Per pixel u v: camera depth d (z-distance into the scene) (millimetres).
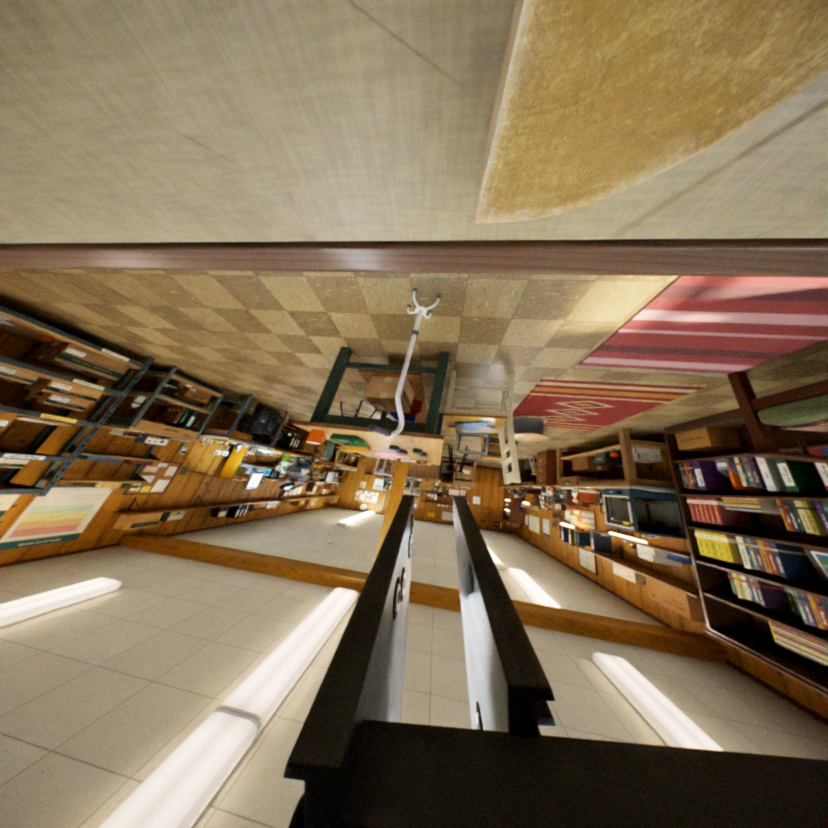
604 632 1922
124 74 69
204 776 742
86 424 1861
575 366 1476
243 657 1286
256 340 1655
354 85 66
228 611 1661
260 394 2924
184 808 671
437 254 111
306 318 1345
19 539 1911
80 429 2100
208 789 724
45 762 771
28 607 1371
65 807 683
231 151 84
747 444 1871
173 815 654
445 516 7100
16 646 1177
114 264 142
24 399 1720
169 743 864
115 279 1228
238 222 108
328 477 6727
